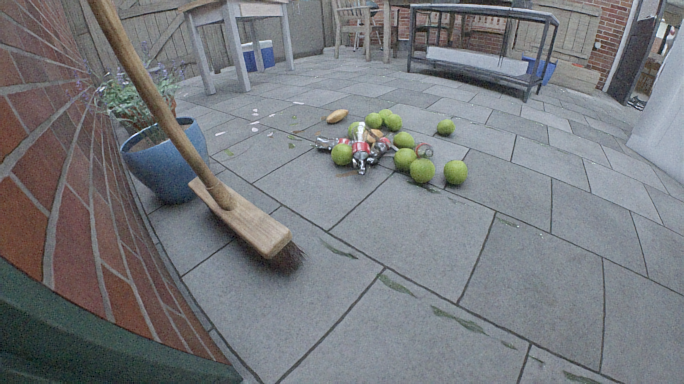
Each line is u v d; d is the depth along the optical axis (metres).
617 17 1.375
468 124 0.927
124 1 1.414
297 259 0.406
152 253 0.401
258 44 2.035
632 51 1.316
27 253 0.078
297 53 2.865
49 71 0.279
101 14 0.151
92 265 0.150
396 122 0.833
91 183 0.285
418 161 0.588
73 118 0.354
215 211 0.416
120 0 1.381
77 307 0.096
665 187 0.506
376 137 0.716
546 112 1.098
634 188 0.524
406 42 3.217
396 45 2.515
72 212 0.170
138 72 0.216
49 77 0.269
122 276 0.197
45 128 0.186
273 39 2.497
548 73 1.615
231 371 0.256
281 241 0.354
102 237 0.212
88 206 0.223
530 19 1.156
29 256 0.078
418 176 0.586
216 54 2.458
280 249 0.360
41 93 0.206
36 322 0.060
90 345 0.087
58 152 0.202
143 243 0.386
